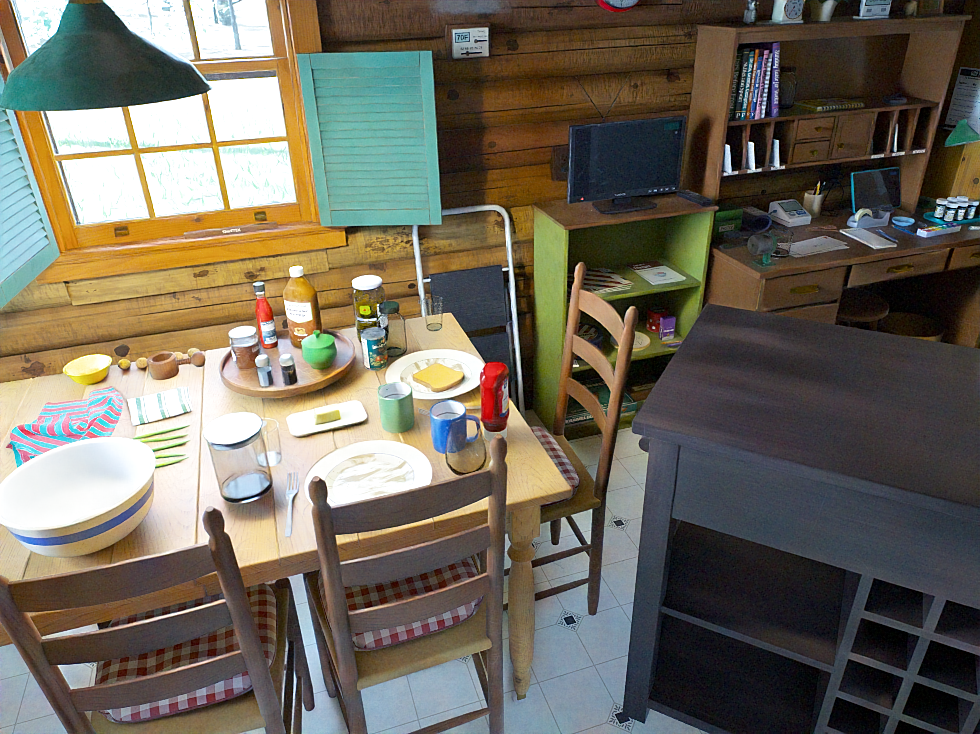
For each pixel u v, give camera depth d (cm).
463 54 237.7
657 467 146.6
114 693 122.0
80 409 182.2
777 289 256.4
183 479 156.0
